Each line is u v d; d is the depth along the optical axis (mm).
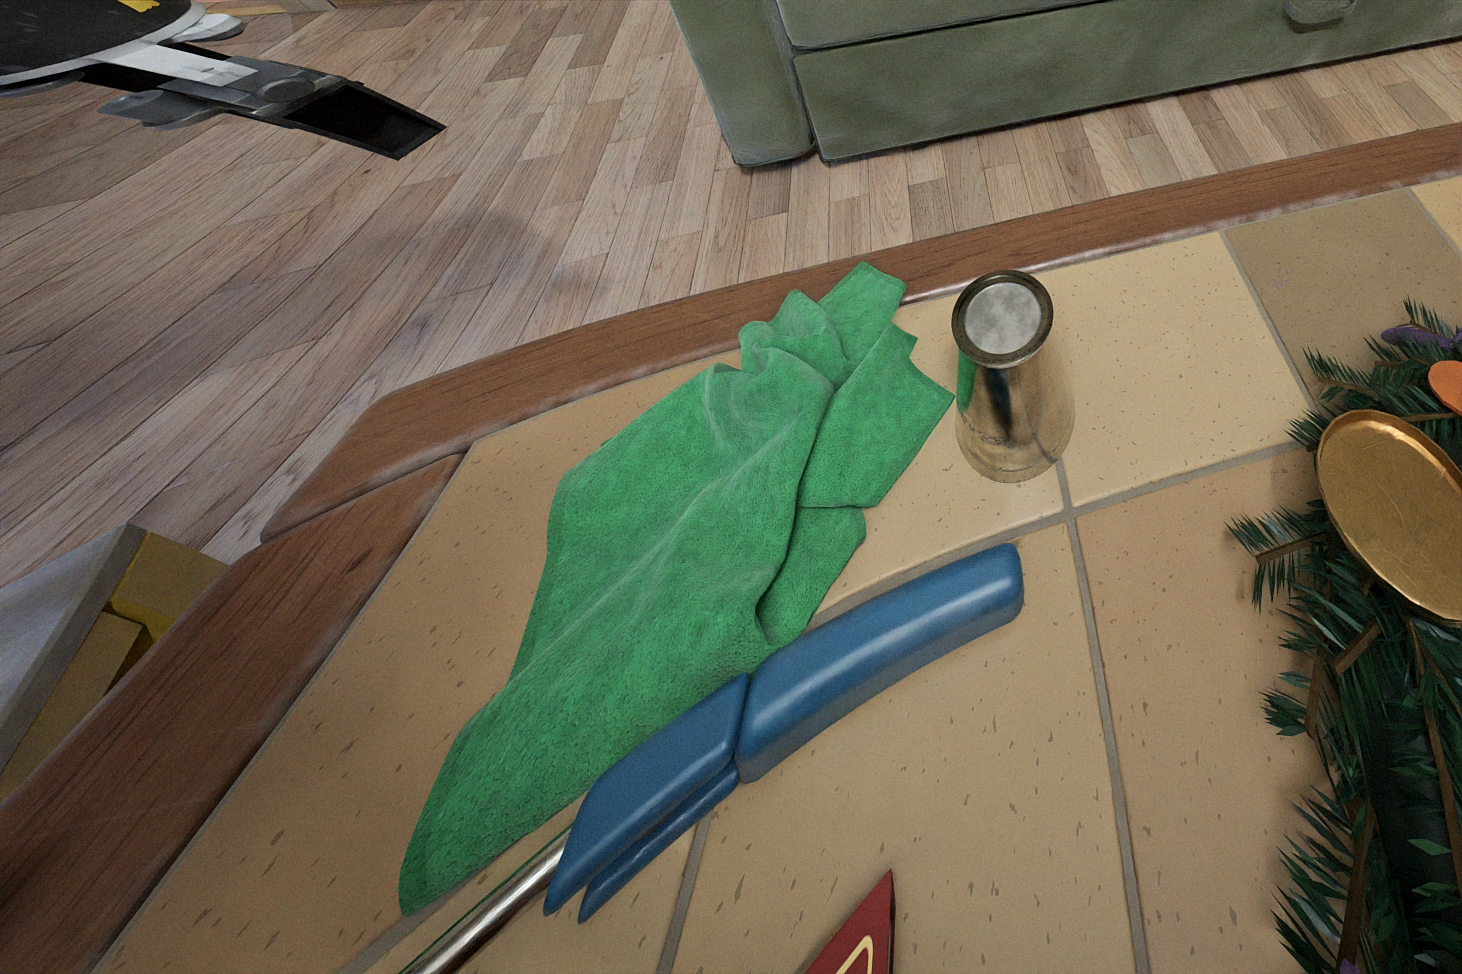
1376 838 340
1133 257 558
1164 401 473
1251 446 451
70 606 590
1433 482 372
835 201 1360
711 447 461
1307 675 384
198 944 397
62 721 585
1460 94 1539
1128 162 1411
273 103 475
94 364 1275
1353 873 334
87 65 484
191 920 401
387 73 1722
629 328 530
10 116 1688
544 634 418
